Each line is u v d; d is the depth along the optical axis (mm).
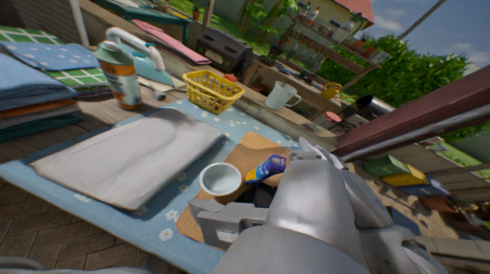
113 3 1246
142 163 316
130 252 756
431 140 1889
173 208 295
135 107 426
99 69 439
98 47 481
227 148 459
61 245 690
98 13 595
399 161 2082
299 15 1373
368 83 5821
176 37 2154
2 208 695
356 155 572
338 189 72
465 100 352
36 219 712
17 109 251
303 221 58
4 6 785
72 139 309
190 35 2047
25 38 387
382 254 129
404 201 2092
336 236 51
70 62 394
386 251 129
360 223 152
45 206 752
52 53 385
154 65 486
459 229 2143
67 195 249
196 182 348
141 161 319
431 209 2162
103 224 242
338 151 624
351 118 1594
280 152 540
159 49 586
